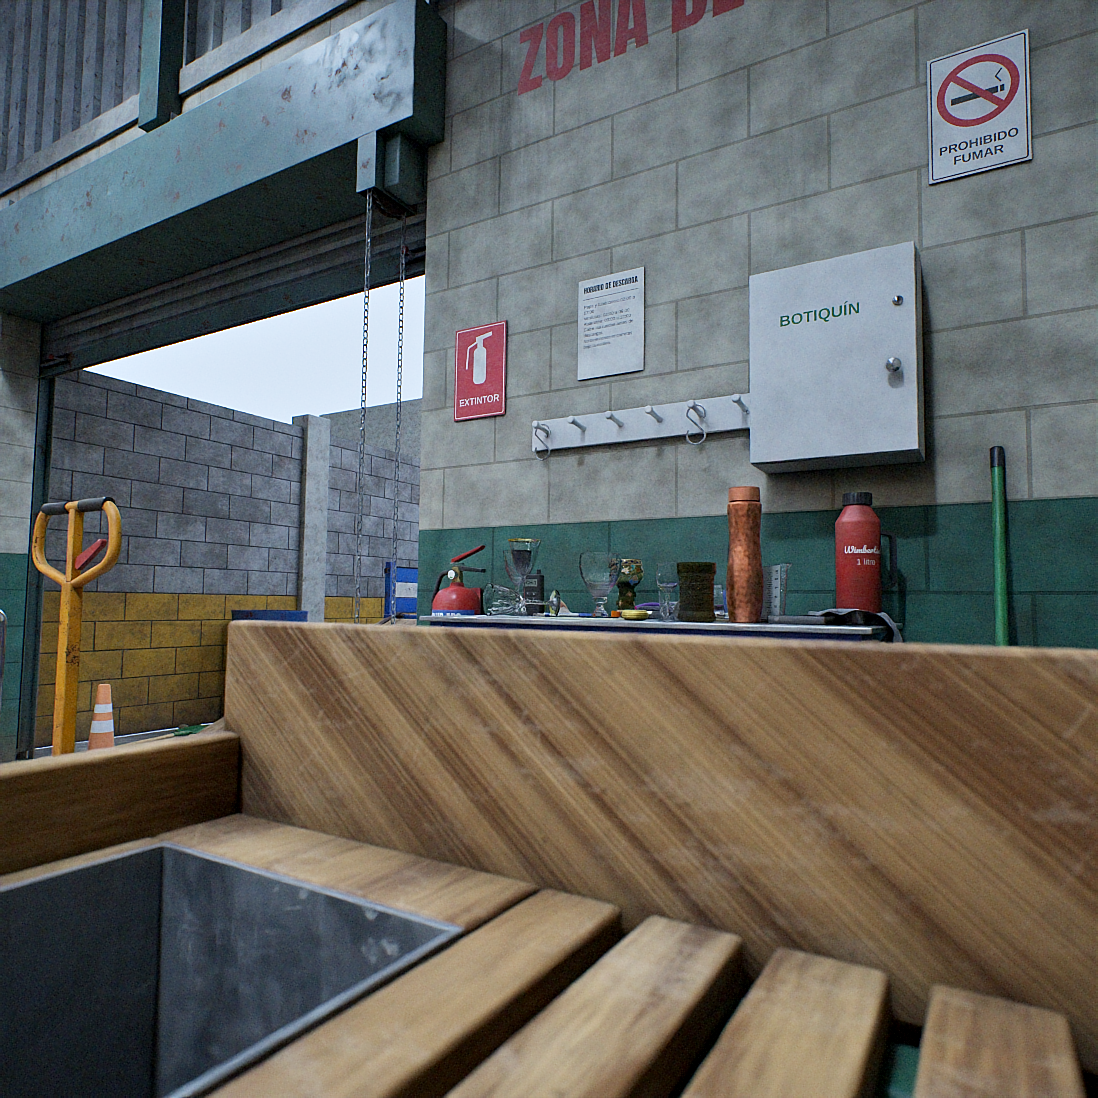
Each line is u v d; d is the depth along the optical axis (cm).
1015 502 162.7
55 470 490.7
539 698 33.9
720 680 29.7
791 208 192.0
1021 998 24.0
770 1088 19.2
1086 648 154.6
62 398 495.4
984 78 170.7
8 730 410.8
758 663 28.9
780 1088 19.2
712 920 29.2
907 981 25.7
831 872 27.1
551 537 222.4
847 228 184.5
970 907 24.9
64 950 33.6
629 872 31.1
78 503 182.0
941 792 25.5
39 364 430.8
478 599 225.3
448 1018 22.2
